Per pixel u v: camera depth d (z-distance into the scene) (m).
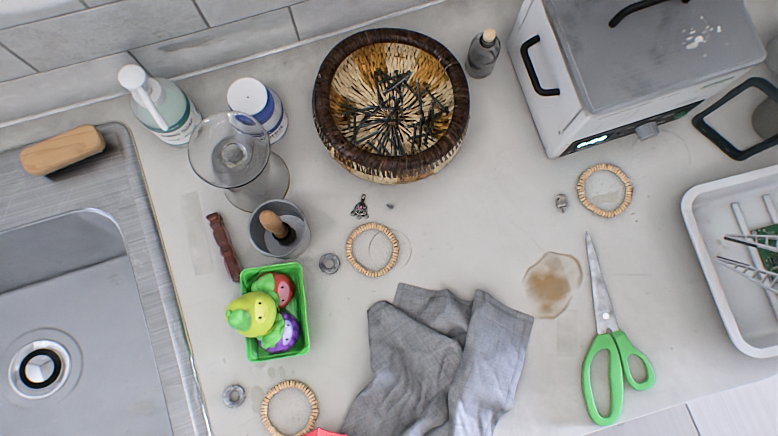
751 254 0.880
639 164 0.906
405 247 0.883
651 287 0.877
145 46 0.823
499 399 0.821
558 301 0.872
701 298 0.875
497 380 0.825
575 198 0.897
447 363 0.850
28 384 1.090
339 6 0.872
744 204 0.895
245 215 0.888
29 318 1.109
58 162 0.861
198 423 0.837
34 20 0.715
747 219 0.891
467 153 0.907
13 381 1.090
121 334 1.105
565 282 0.877
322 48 0.932
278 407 0.845
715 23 0.730
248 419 0.842
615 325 0.864
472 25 0.940
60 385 1.089
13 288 1.109
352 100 0.905
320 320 0.865
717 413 1.724
